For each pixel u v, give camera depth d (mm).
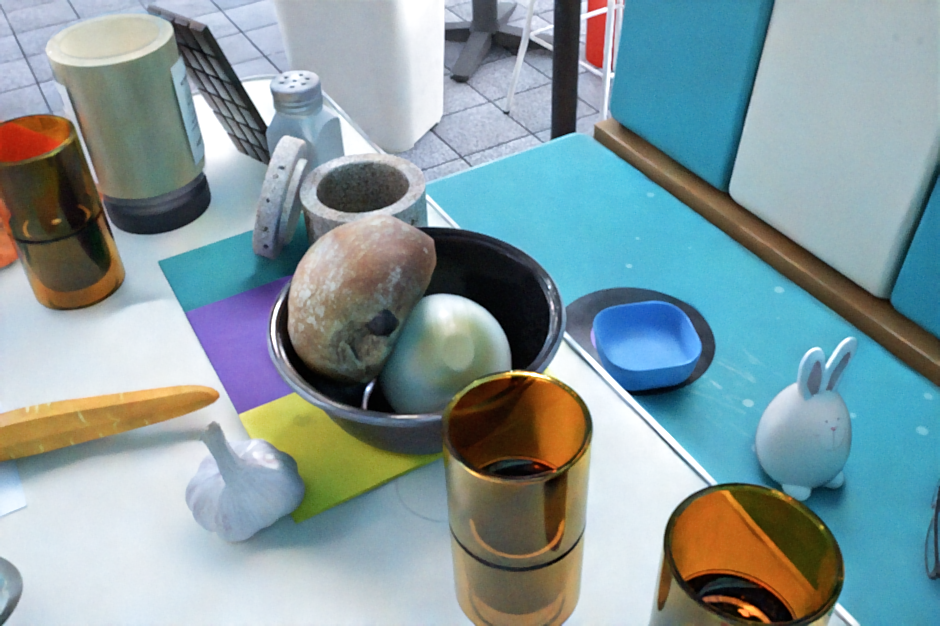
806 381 775
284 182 636
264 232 645
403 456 545
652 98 1235
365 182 699
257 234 647
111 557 503
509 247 569
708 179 1187
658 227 1155
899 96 910
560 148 1309
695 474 531
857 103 955
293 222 681
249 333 635
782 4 1004
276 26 2885
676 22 1155
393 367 515
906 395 922
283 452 509
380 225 497
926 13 861
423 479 536
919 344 970
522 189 1233
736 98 1102
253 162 814
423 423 464
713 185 1186
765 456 827
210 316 650
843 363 780
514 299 569
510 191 1231
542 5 2927
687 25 1140
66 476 548
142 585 489
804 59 998
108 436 572
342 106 2241
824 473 807
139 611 477
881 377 942
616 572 484
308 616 471
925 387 929
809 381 778
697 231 1146
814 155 1023
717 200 1187
